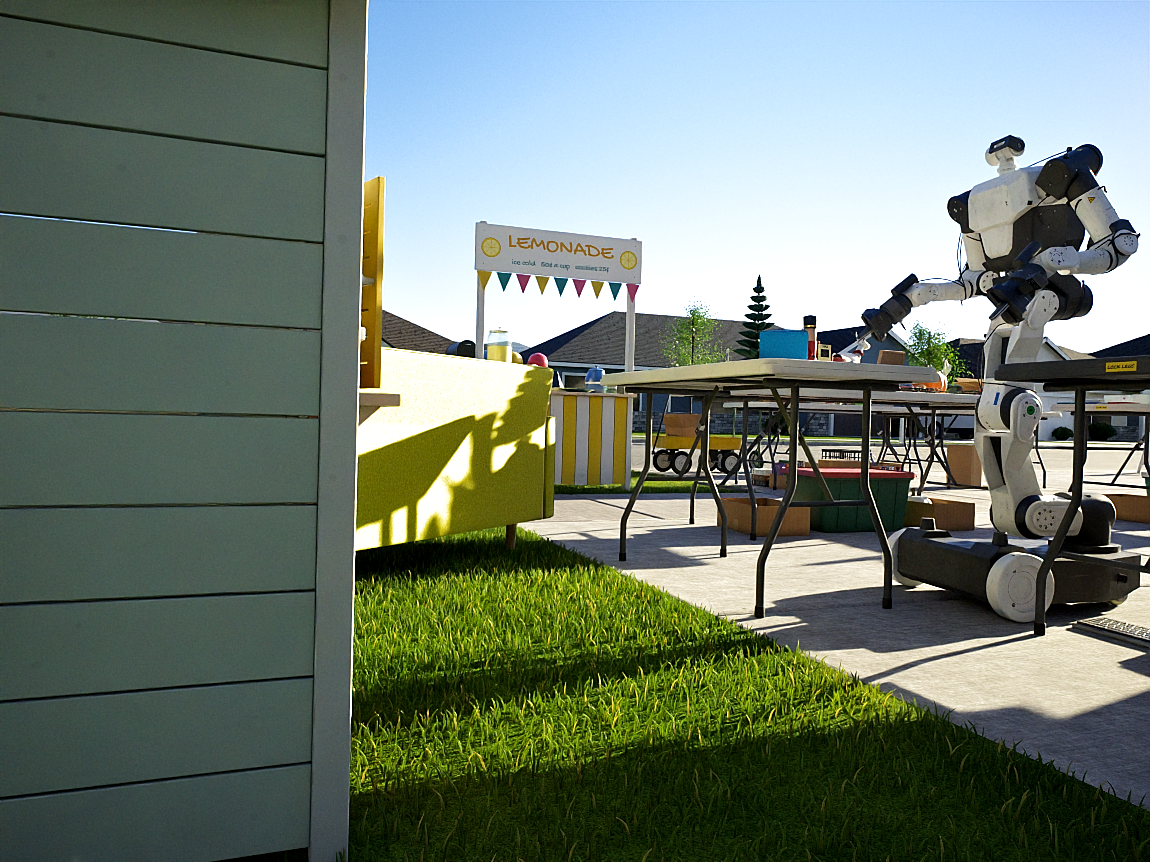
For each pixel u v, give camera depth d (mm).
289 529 1009
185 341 964
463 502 3068
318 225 1014
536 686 1662
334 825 1031
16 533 908
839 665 1967
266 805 1006
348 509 1030
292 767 1016
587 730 1463
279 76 995
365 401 1648
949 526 4580
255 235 990
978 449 2808
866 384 2541
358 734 1439
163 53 951
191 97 962
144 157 946
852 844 1080
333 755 1029
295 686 1015
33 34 905
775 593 2782
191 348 967
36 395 913
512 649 1989
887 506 4478
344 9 1017
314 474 1018
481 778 1284
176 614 967
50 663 922
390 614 2308
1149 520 5244
